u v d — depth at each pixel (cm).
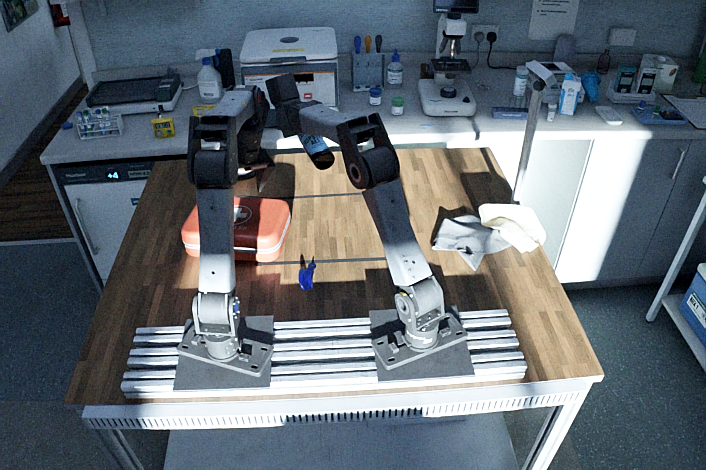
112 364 110.1
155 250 139.0
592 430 192.0
